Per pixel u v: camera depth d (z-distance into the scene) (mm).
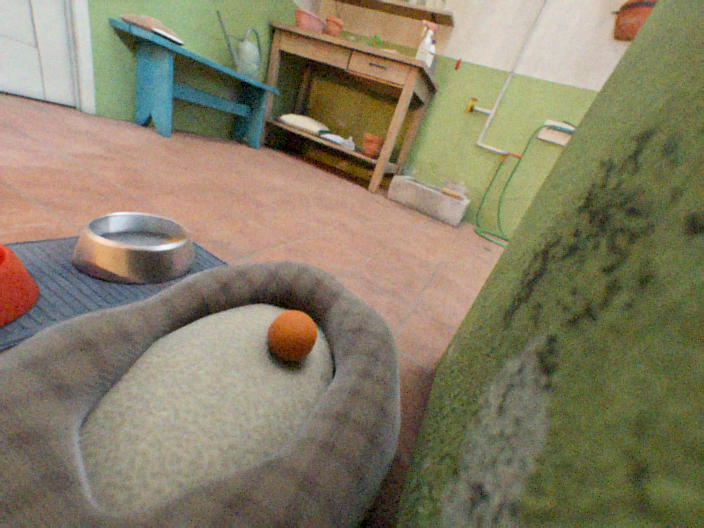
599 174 228
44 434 207
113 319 322
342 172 2596
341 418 285
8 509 170
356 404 301
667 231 120
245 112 2080
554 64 1936
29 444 197
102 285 475
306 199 1378
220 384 320
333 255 896
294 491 213
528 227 386
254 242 800
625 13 1724
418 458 338
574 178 291
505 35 2005
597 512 89
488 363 259
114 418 272
